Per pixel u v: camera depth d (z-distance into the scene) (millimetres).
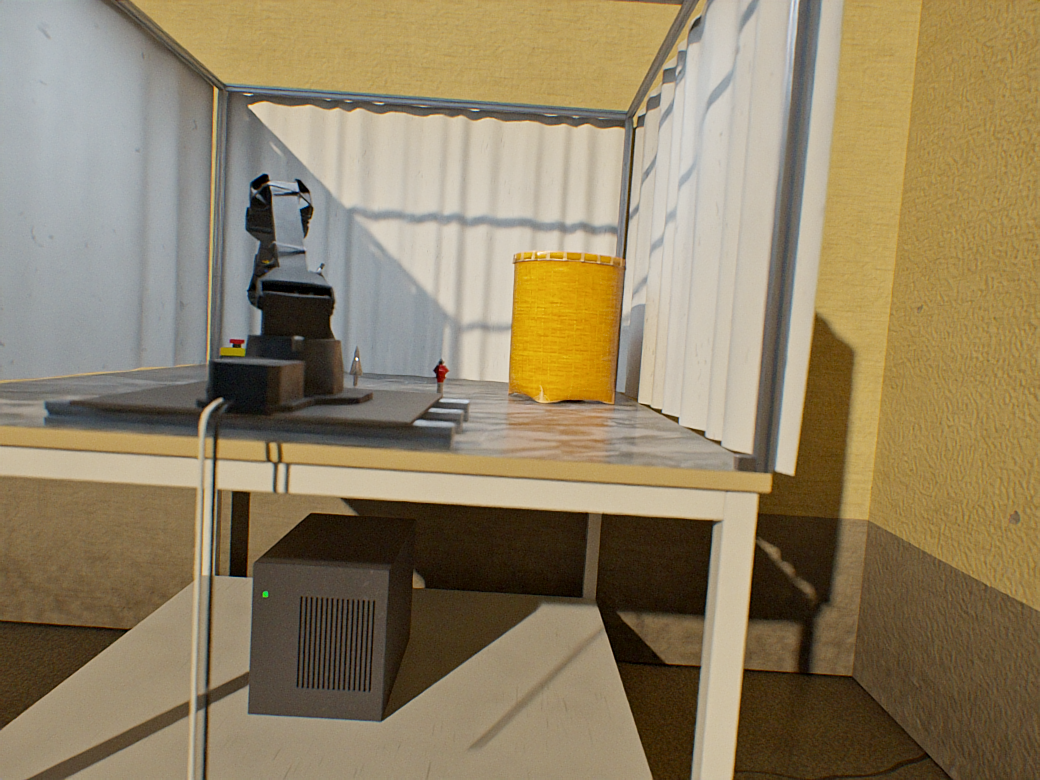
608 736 1349
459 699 1450
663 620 2168
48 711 1312
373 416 798
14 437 787
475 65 2047
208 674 728
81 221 1433
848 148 2059
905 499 1945
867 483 2133
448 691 1479
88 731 1258
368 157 2036
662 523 2145
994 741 1538
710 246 1191
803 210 812
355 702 1344
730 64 1166
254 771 1176
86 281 1469
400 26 2040
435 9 2036
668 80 1621
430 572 2161
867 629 2103
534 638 1767
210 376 772
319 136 2029
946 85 1878
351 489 805
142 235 1678
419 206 2056
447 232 2054
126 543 2159
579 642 1761
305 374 900
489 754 1267
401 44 2044
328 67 2050
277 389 776
